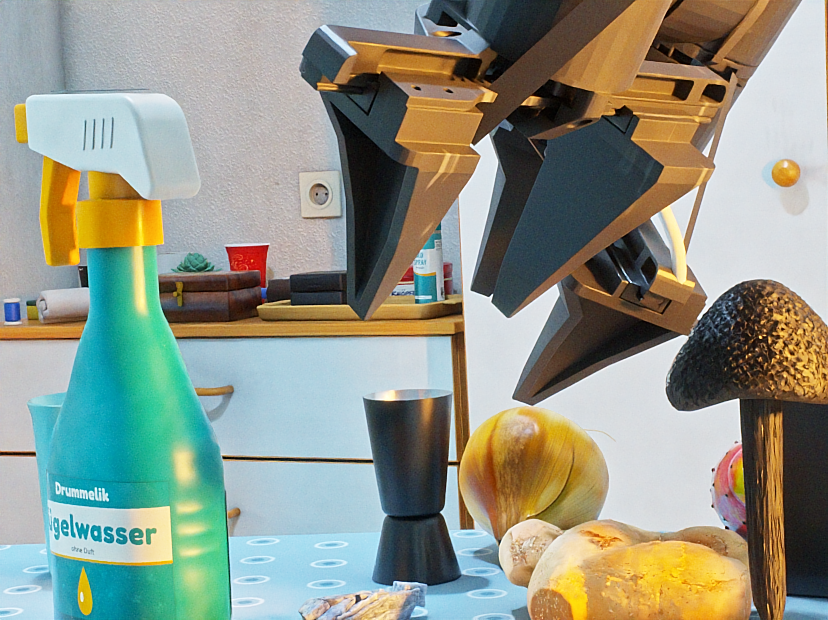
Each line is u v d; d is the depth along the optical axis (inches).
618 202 23.04
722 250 88.45
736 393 22.95
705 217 88.69
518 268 24.11
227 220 127.96
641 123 22.93
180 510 26.91
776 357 22.90
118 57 130.79
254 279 113.07
